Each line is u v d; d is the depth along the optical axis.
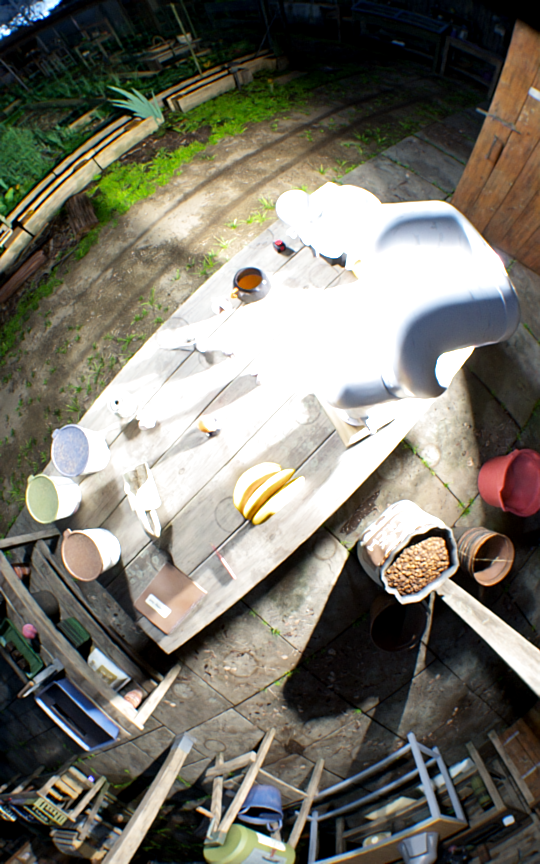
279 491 0.804
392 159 1.590
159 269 1.861
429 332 0.257
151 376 0.966
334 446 0.855
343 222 0.352
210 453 0.918
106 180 2.005
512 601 1.331
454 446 1.480
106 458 0.964
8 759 2.035
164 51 1.704
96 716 1.076
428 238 0.264
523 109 0.384
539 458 1.113
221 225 1.801
